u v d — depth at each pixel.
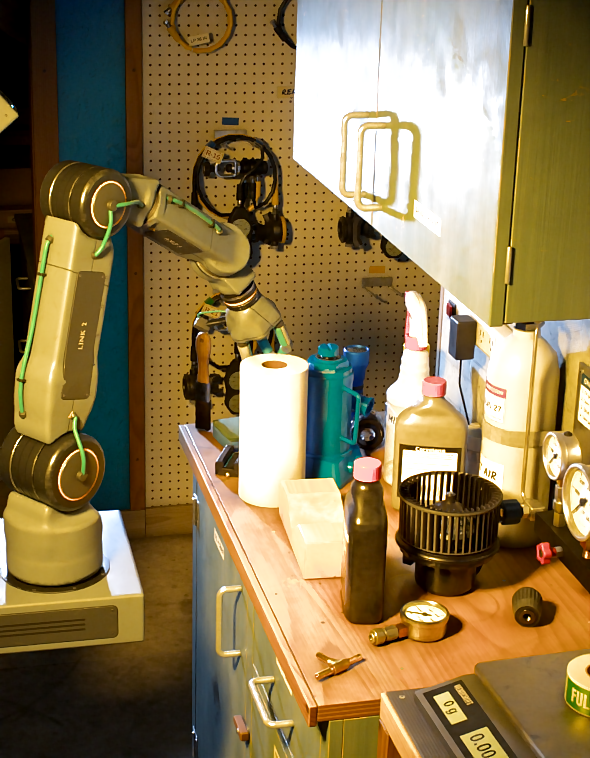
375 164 2.206
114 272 4.109
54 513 2.191
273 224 4.081
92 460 2.203
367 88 2.223
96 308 2.170
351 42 2.291
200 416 2.774
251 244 4.040
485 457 2.338
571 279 1.799
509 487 2.319
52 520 2.190
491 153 1.757
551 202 1.759
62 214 2.119
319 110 2.494
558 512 2.155
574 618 2.150
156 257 4.128
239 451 2.492
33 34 3.831
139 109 3.958
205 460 2.654
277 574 2.255
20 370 2.161
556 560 2.320
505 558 2.323
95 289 2.159
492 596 2.206
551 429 2.307
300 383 2.421
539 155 1.736
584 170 1.756
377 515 2.069
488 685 1.807
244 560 2.295
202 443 2.727
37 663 3.715
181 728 3.462
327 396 2.525
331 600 2.182
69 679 3.649
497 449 2.311
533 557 2.328
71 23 3.861
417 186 2.025
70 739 3.410
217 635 2.468
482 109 1.777
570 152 1.744
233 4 3.946
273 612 2.148
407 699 1.864
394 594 2.204
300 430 2.451
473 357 2.584
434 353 4.424
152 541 4.363
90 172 2.104
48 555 2.197
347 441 2.545
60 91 3.912
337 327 4.324
